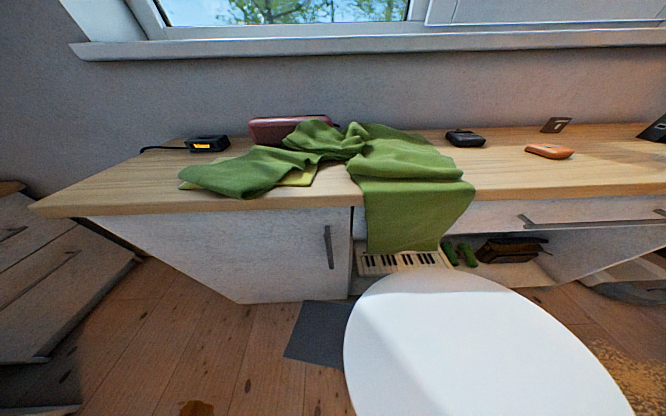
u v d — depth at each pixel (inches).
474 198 11.24
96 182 12.53
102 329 30.02
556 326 10.18
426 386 8.23
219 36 19.79
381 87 18.26
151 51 14.79
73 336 29.31
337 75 17.36
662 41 15.58
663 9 19.03
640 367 24.80
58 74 16.48
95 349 27.85
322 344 10.23
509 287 31.05
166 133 20.92
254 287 24.02
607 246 24.98
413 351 9.25
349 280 25.38
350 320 10.78
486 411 7.59
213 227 13.61
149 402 23.22
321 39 14.65
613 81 18.66
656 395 22.70
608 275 32.20
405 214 11.38
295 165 12.00
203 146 16.30
